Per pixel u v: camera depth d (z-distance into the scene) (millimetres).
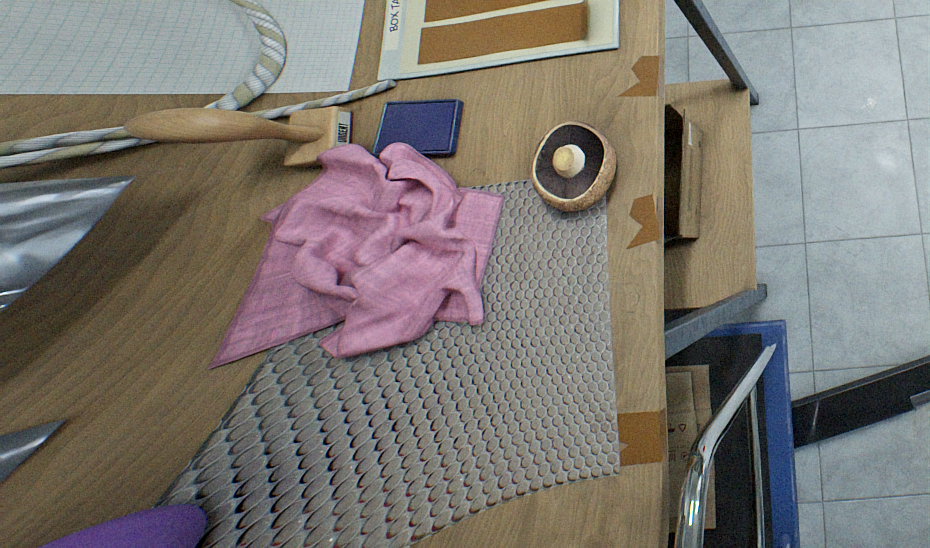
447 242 492
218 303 515
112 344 513
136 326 515
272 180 543
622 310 493
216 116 486
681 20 1429
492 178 533
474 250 503
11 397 508
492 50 564
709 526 960
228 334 507
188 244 530
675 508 964
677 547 410
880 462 1129
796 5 1425
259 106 564
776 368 1039
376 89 557
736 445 1001
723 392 1028
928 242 1248
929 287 1222
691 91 1217
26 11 589
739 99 1207
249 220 533
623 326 489
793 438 1092
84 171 551
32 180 550
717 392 1029
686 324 621
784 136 1331
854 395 1109
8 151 540
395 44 574
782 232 1269
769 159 1318
